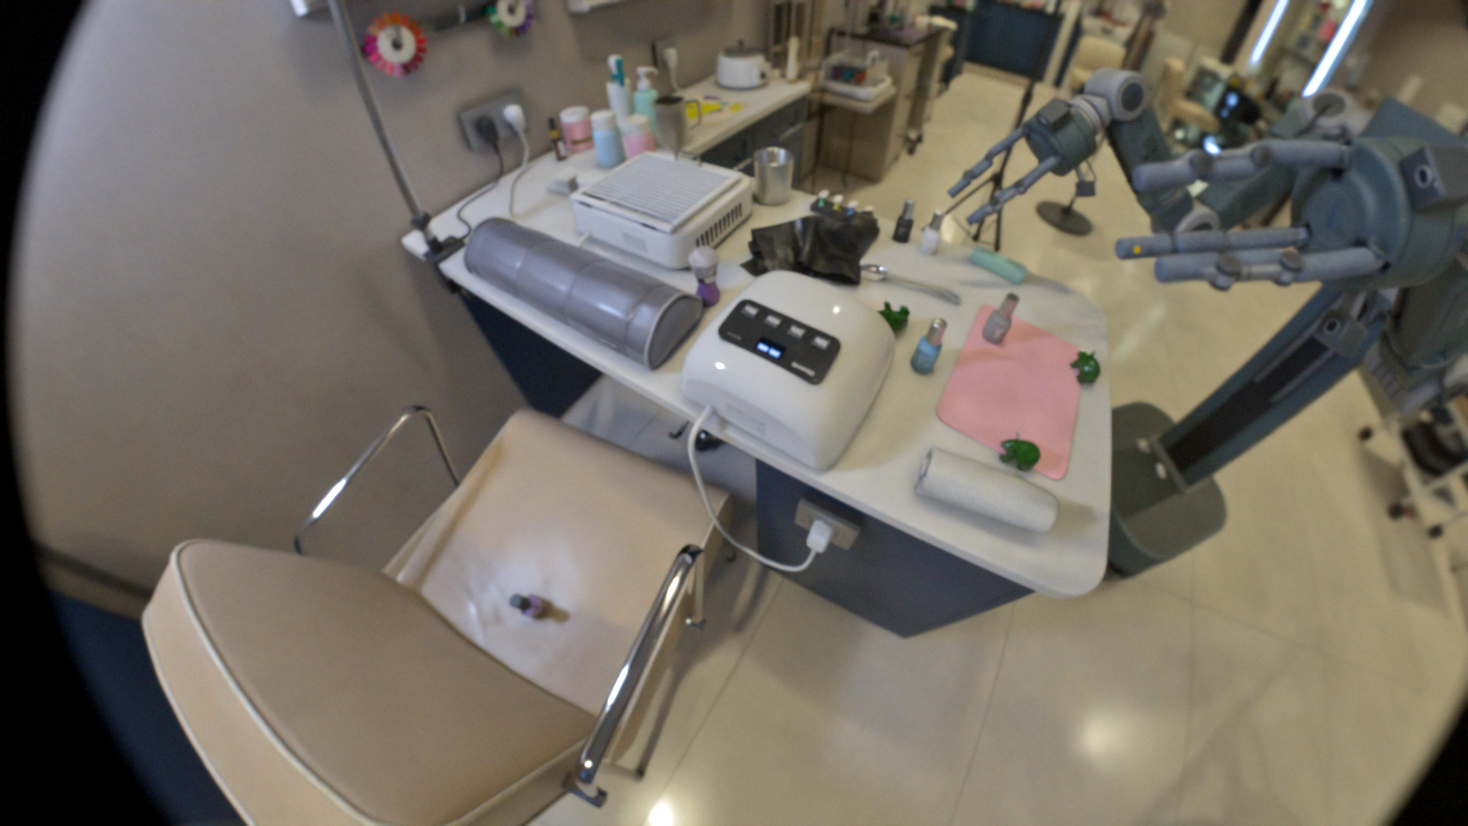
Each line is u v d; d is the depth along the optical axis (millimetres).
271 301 523
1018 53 4704
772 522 718
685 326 531
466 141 761
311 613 309
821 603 995
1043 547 384
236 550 304
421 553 600
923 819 668
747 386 412
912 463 449
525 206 775
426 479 947
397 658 339
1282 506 1111
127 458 341
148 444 371
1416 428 1030
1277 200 2524
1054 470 439
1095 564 369
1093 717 779
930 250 696
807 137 2310
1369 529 1000
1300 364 624
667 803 684
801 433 405
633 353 503
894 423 482
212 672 181
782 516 671
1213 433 837
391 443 828
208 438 463
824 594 913
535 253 554
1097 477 435
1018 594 470
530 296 549
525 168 890
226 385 480
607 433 1292
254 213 459
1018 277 654
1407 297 208
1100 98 485
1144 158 524
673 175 701
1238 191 529
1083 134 489
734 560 1060
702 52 1287
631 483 708
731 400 434
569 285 527
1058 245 2131
